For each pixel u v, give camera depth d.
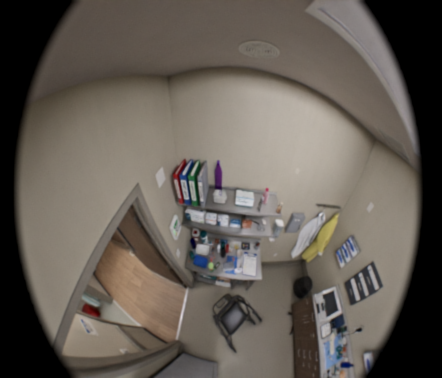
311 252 1.547
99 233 0.316
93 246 0.271
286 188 1.135
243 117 0.860
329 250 1.260
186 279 1.580
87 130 0.221
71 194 0.175
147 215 0.720
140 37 0.157
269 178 1.116
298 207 1.241
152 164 0.763
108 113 0.314
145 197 0.706
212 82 0.742
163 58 0.368
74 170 0.185
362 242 0.585
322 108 0.605
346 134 0.599
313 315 0.836
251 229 1.274
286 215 1.348
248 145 0.982
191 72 0.708
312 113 0.667
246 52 0.375
